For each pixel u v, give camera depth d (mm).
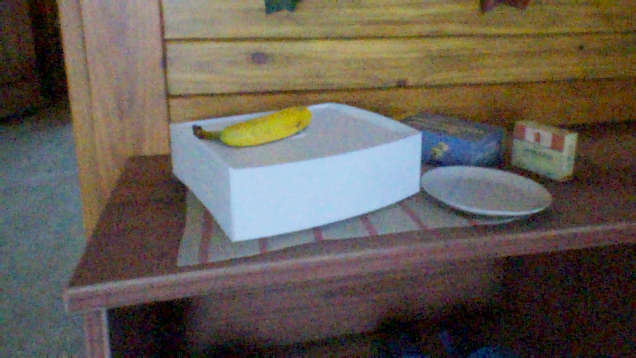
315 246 563
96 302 494
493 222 622
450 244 577
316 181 585
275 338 991
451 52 968
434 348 993
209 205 620
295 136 693
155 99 841
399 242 574
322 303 999
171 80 858
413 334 1030
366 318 1030
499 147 835
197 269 518
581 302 854
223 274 518
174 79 859
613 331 791
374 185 633
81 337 1130
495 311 1104
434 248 572
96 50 804
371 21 917
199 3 841
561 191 725
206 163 611
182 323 938
